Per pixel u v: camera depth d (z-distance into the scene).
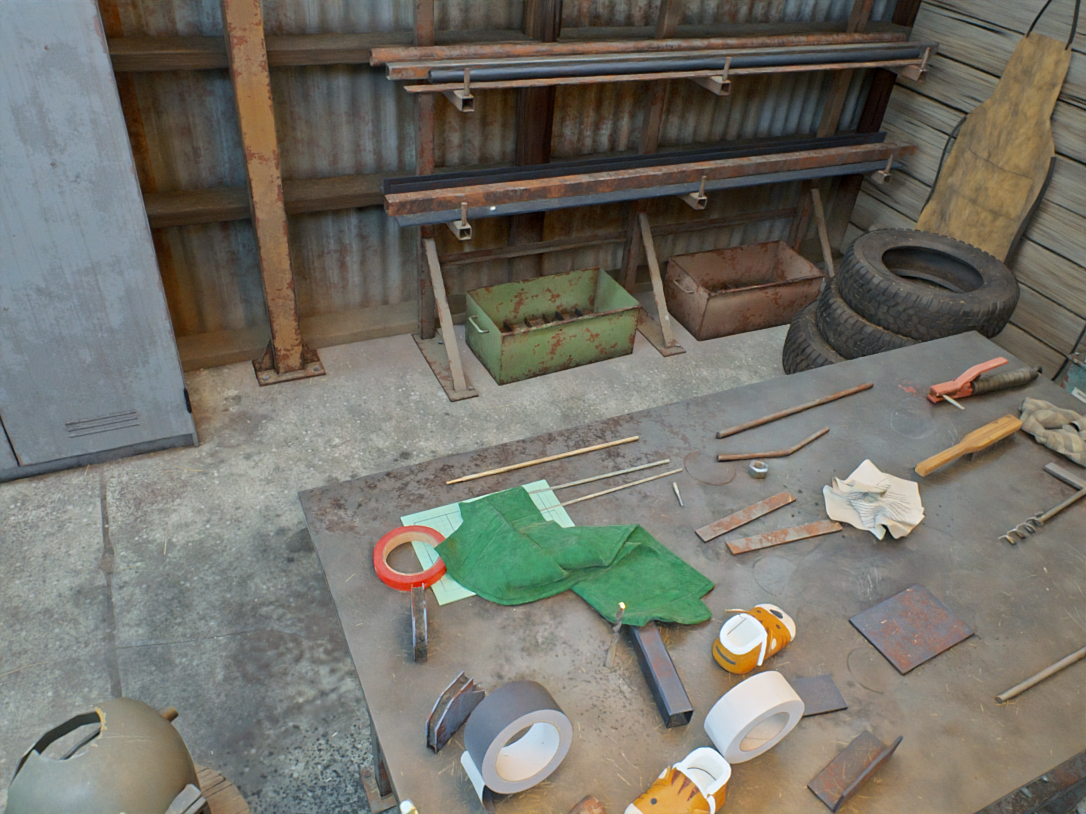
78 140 1.858
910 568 1.255
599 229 3.380
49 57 1.745
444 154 2.905
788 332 3.079
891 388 1.643
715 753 0.931
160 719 1.065
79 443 2.289
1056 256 2.945
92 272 2.038
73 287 2.039
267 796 1.683
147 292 2.127
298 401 2.707
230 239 2.746
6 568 2.072
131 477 2.364
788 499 1.347
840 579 1.224
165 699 1.831
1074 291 2.911
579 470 1.365
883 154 3.227
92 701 1.812
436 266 2.807
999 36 2.972
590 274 3.177
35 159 1.843
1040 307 3.037
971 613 1.194
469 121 2.877
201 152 2.533
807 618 1.160
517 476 1.340
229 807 1.222
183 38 2.312
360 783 1.721
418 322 3.040
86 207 1.946
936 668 1.112
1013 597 1.226
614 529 1.228
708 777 0.953
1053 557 1.302
